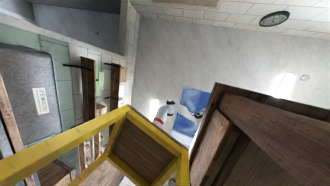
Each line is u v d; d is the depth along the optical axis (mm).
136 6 1655
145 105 2433
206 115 393
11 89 483
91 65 1061
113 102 1720
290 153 116
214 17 1440
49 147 168
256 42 1534
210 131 346
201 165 342
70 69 1038
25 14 2672
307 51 1395
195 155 438
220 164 288
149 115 2470
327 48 1333
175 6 1405
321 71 1402
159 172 446
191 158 461
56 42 876
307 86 1483
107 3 1786
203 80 1896
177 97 2136
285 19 1137
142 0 1469
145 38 2032
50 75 602
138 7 1669
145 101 2404
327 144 91
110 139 441
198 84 1941
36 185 692
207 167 293
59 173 875
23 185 593
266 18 1197
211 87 1884
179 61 1943
